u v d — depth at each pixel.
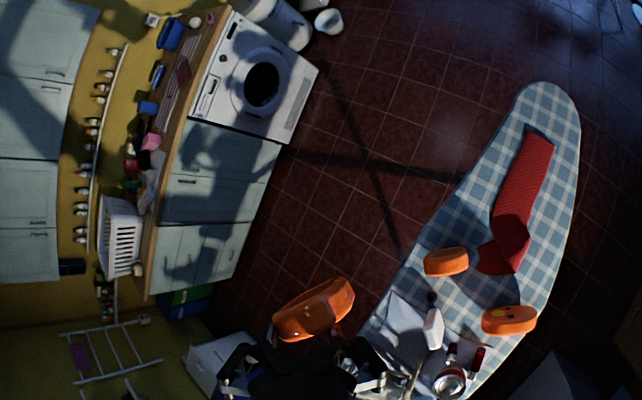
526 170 0.395
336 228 1.648
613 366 0.399
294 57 1.486
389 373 0.500
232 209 1.744
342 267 1.618
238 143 1.512
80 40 0.760
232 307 2.254
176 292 2.025
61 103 0.844
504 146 0.428
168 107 1.228
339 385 0.138
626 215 0.527
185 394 1.587
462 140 1.184
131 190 1.440
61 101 0.840
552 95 0.338
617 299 0.518
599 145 0.650
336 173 1.650
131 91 1.354
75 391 1.070
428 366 0.510
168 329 2.142
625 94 0.435
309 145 1.772
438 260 0.412
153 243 1.342
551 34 0.733
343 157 1.620
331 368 0.179
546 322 0.838
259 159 1.713
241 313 2.182
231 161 1.542
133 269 1.394
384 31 1.412
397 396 0.403
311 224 1.760
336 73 1.639
